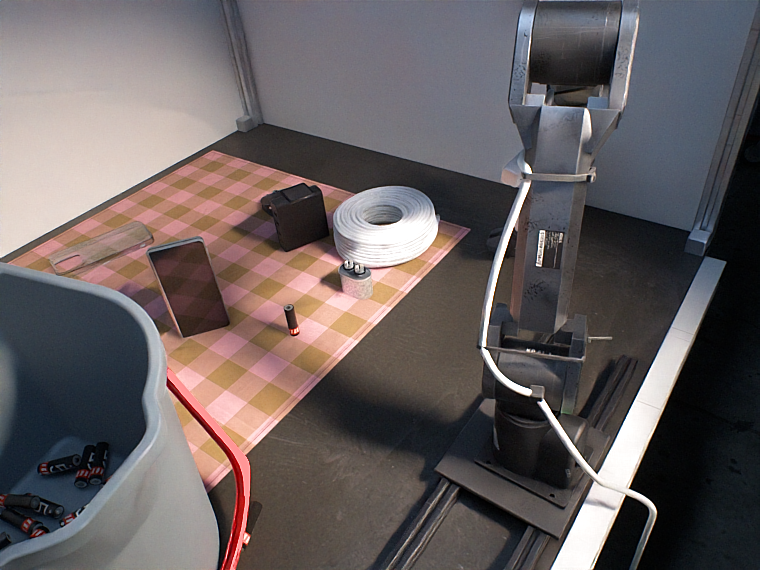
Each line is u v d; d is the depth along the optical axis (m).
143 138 1.213
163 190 1.203
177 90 1.242
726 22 0.767
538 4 0.444
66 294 0.535
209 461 0.686
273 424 0.720
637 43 0.843
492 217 1.031
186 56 1.234
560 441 0.557
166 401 0.472
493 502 0.591
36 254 1.057
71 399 0.662
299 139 1.340
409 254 0.925
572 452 0.531
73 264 1.023
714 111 0.834
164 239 1.061
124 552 0.418
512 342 0.548
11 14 0.953
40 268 1.022
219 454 0.692
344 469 0.664
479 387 0.739
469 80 1.035
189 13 1.208
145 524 0.433
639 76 0.867
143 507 0.422
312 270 0.953
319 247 1.002
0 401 0.645
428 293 0.887
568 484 0.588
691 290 0.849
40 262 1.036
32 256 1.053
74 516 0.617
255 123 1.406
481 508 0.615
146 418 0.403
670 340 0.778
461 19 0.980
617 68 0.422
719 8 0.763
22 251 1.071
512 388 0.518
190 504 0.509
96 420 0.669
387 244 0.908
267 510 0.633
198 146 1.330
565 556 0.572
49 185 1.089
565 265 0.474
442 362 0.777
